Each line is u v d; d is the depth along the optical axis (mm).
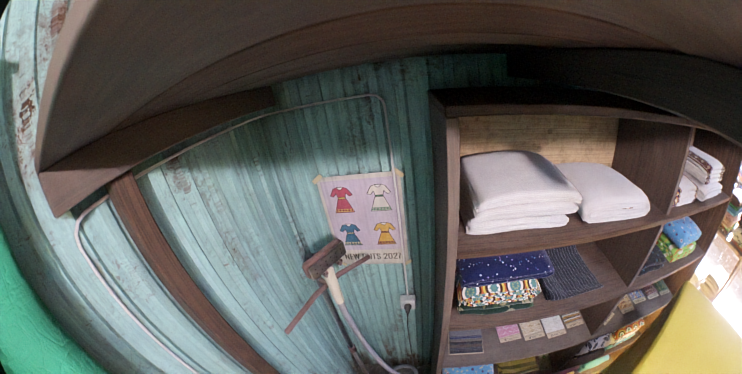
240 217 646
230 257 572
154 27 50
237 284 591
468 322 618
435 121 508
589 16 98
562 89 514
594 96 395
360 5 109
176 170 424
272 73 359
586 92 468
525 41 274
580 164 560
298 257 954
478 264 565
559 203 427
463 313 639
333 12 114
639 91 154
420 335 1255
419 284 1025
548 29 167
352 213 877
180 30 65
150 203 351
